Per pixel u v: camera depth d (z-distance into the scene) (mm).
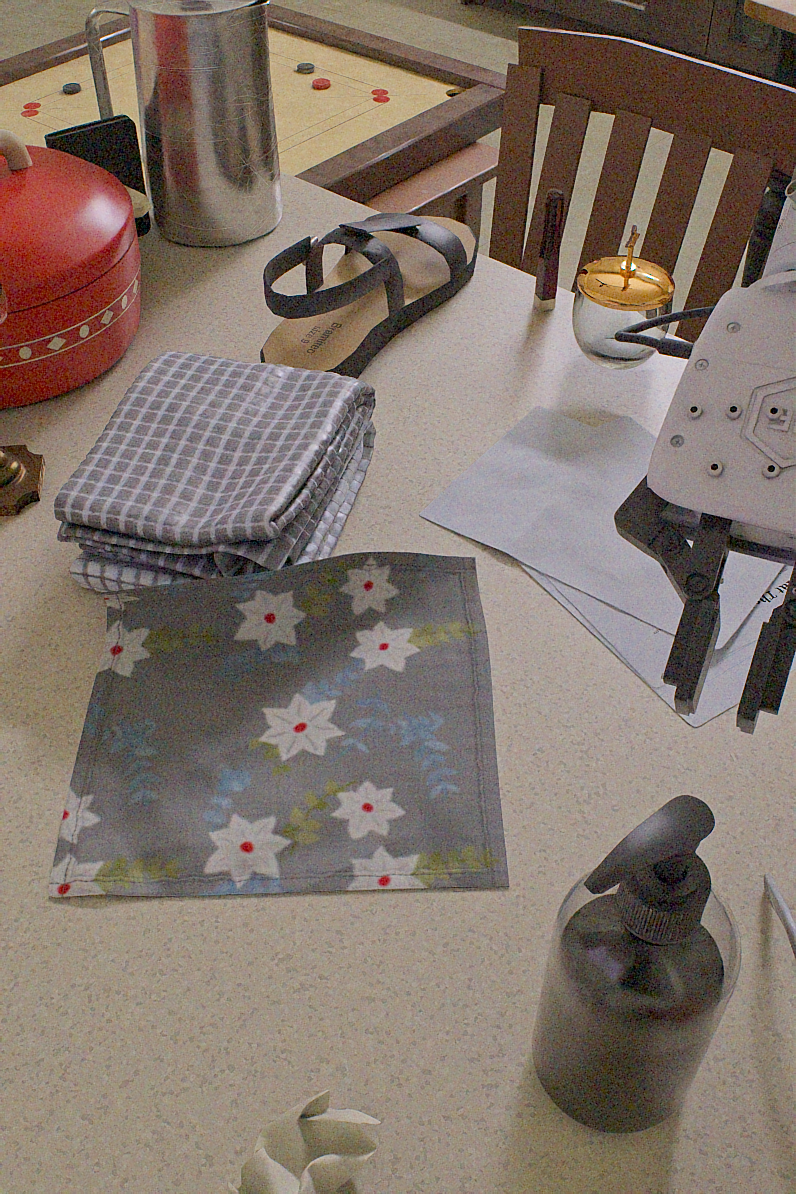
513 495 774
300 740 630
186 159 951
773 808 603
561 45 1268
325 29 2133
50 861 576
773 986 533
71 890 563
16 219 789
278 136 1844
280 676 662
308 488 680
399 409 843
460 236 979
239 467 694
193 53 894
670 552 472
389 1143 483
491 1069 505
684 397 472
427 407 845
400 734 634
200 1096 495
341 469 728
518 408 845
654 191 2728
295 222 1039
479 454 807
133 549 682
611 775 617
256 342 903
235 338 906
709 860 581
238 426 715
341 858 578
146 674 662
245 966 538
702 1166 477
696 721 642
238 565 667
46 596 706
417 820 595
